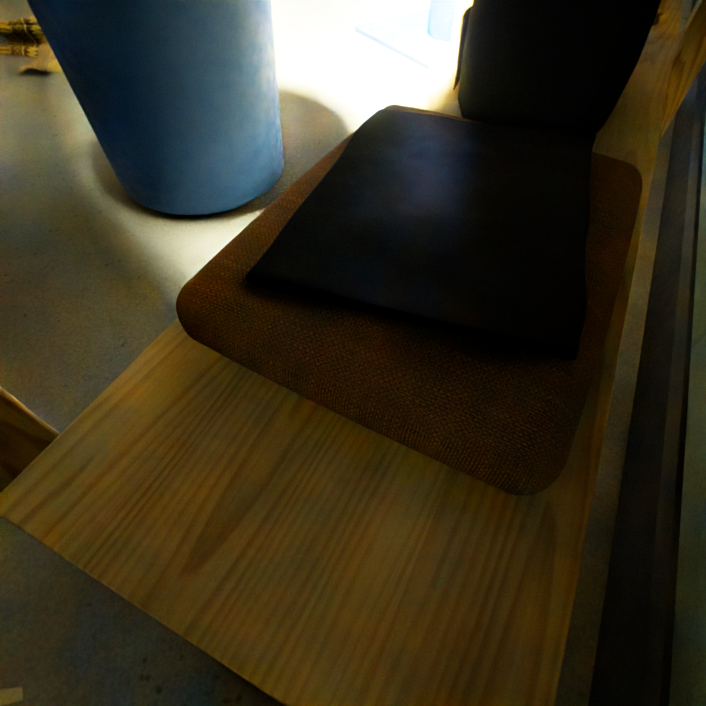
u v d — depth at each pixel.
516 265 0.319
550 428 0.273
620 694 0.356
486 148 0.427
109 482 0.313
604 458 0.539
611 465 0.533
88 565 0.280
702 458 0.403
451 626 0.262
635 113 0.658
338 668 0.250
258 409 0.350
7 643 0.419
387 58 1.269
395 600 0.270
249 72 0.673
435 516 0.301
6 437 0.299
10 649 0.417
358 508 0.304
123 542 0.289
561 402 0.284
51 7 0.558
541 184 0.386
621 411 0.579
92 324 0.659
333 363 0.303
